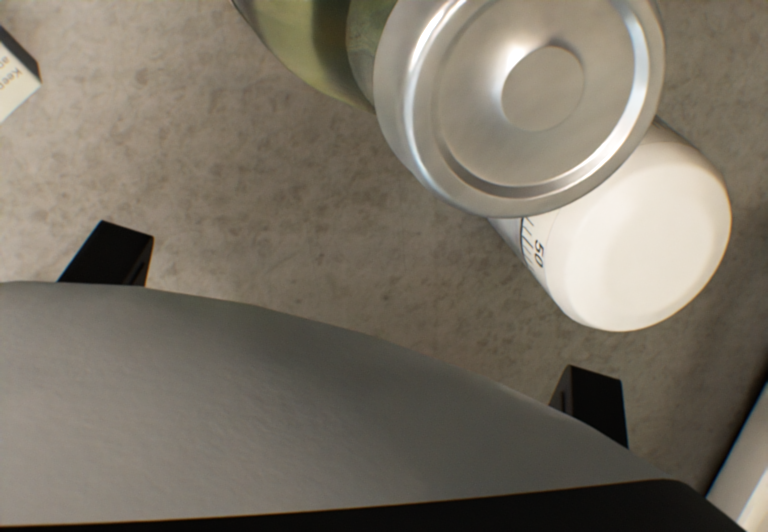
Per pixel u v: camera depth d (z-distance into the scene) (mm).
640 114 175
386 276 379
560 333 421
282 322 53
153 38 308
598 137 176
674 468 490
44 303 51
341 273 373
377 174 358
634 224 321
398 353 53
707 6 367
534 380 429
